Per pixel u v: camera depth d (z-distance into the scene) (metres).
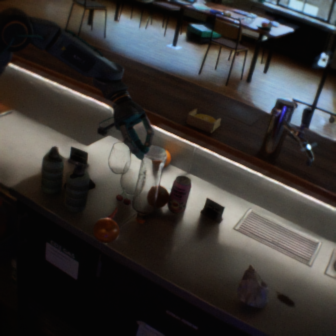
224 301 1.266
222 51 7.209
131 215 1.525
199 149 1.775
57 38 1.157
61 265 1.581
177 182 1.532
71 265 1.551
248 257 1.457
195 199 1.687
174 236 1.476
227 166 1.740
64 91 2.018
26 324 1.893
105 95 1.304
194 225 1.549
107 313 1.503
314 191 1.571
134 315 1.436
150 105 1.872
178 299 1.310
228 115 1.954
